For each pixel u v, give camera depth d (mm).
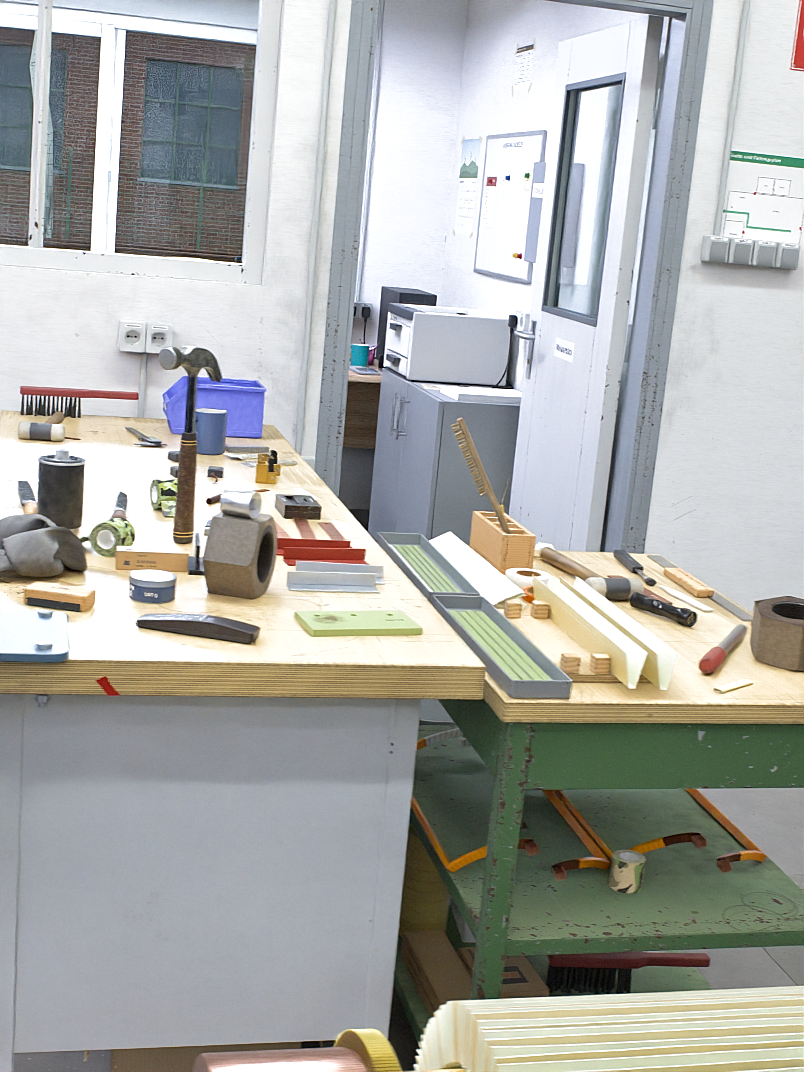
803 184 4098
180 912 2110
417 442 5486
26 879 2047
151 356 3810
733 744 2084
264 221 3836
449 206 6864
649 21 4061
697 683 2125
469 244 6510
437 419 5221
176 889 2100
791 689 2138
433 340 5676
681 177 4012
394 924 2187
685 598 2592
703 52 3943
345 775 2118
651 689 2078
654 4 3885
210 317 3820
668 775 2072
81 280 3726
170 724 2041
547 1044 1179
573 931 2114
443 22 6665
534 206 5359
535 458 4928
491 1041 1166
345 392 3942
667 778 2072
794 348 4209
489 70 6305
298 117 3753
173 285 3780
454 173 6799
